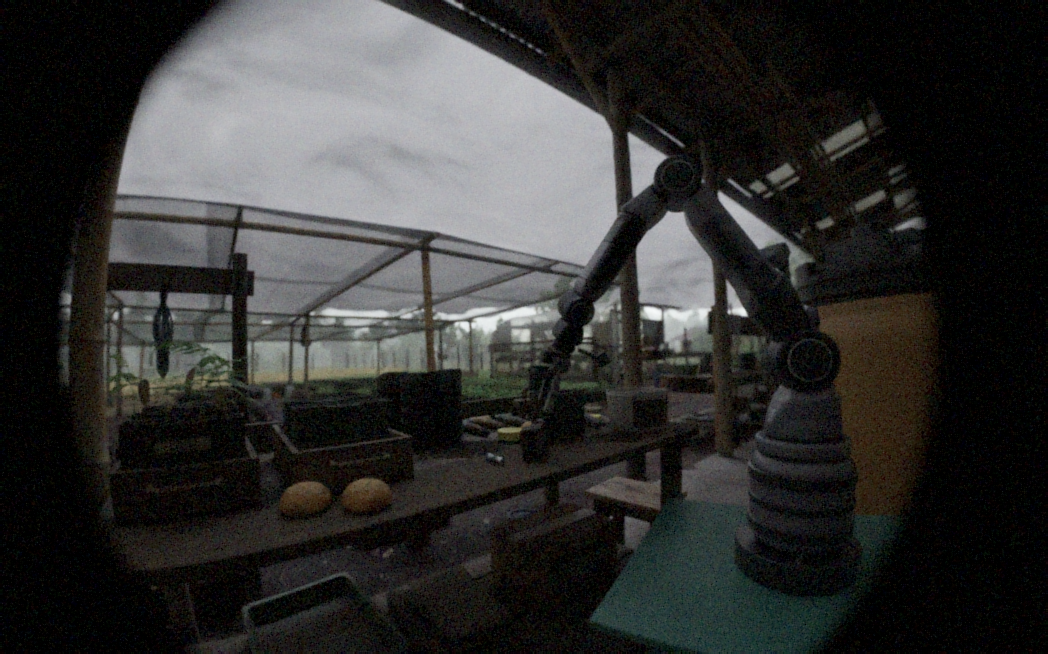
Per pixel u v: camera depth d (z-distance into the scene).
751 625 0.444
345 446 0.629
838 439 0.527
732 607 0.489
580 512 1.133
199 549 0.398
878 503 1.022
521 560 0.936
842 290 1.171
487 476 0.694
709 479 2.423
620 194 2.161
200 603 1.155
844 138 3.748
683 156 0.622
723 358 2.912
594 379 9.866
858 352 1.113
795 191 4.829
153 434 0.478
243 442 0.554
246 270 1.249
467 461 0.800
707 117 3.261
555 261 5.543
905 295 0.984
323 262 4.922
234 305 1.221
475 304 8.747
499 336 14.509
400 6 1.833
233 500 0.521
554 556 0.923
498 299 8.251
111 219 0.810
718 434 3.161
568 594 0.947
